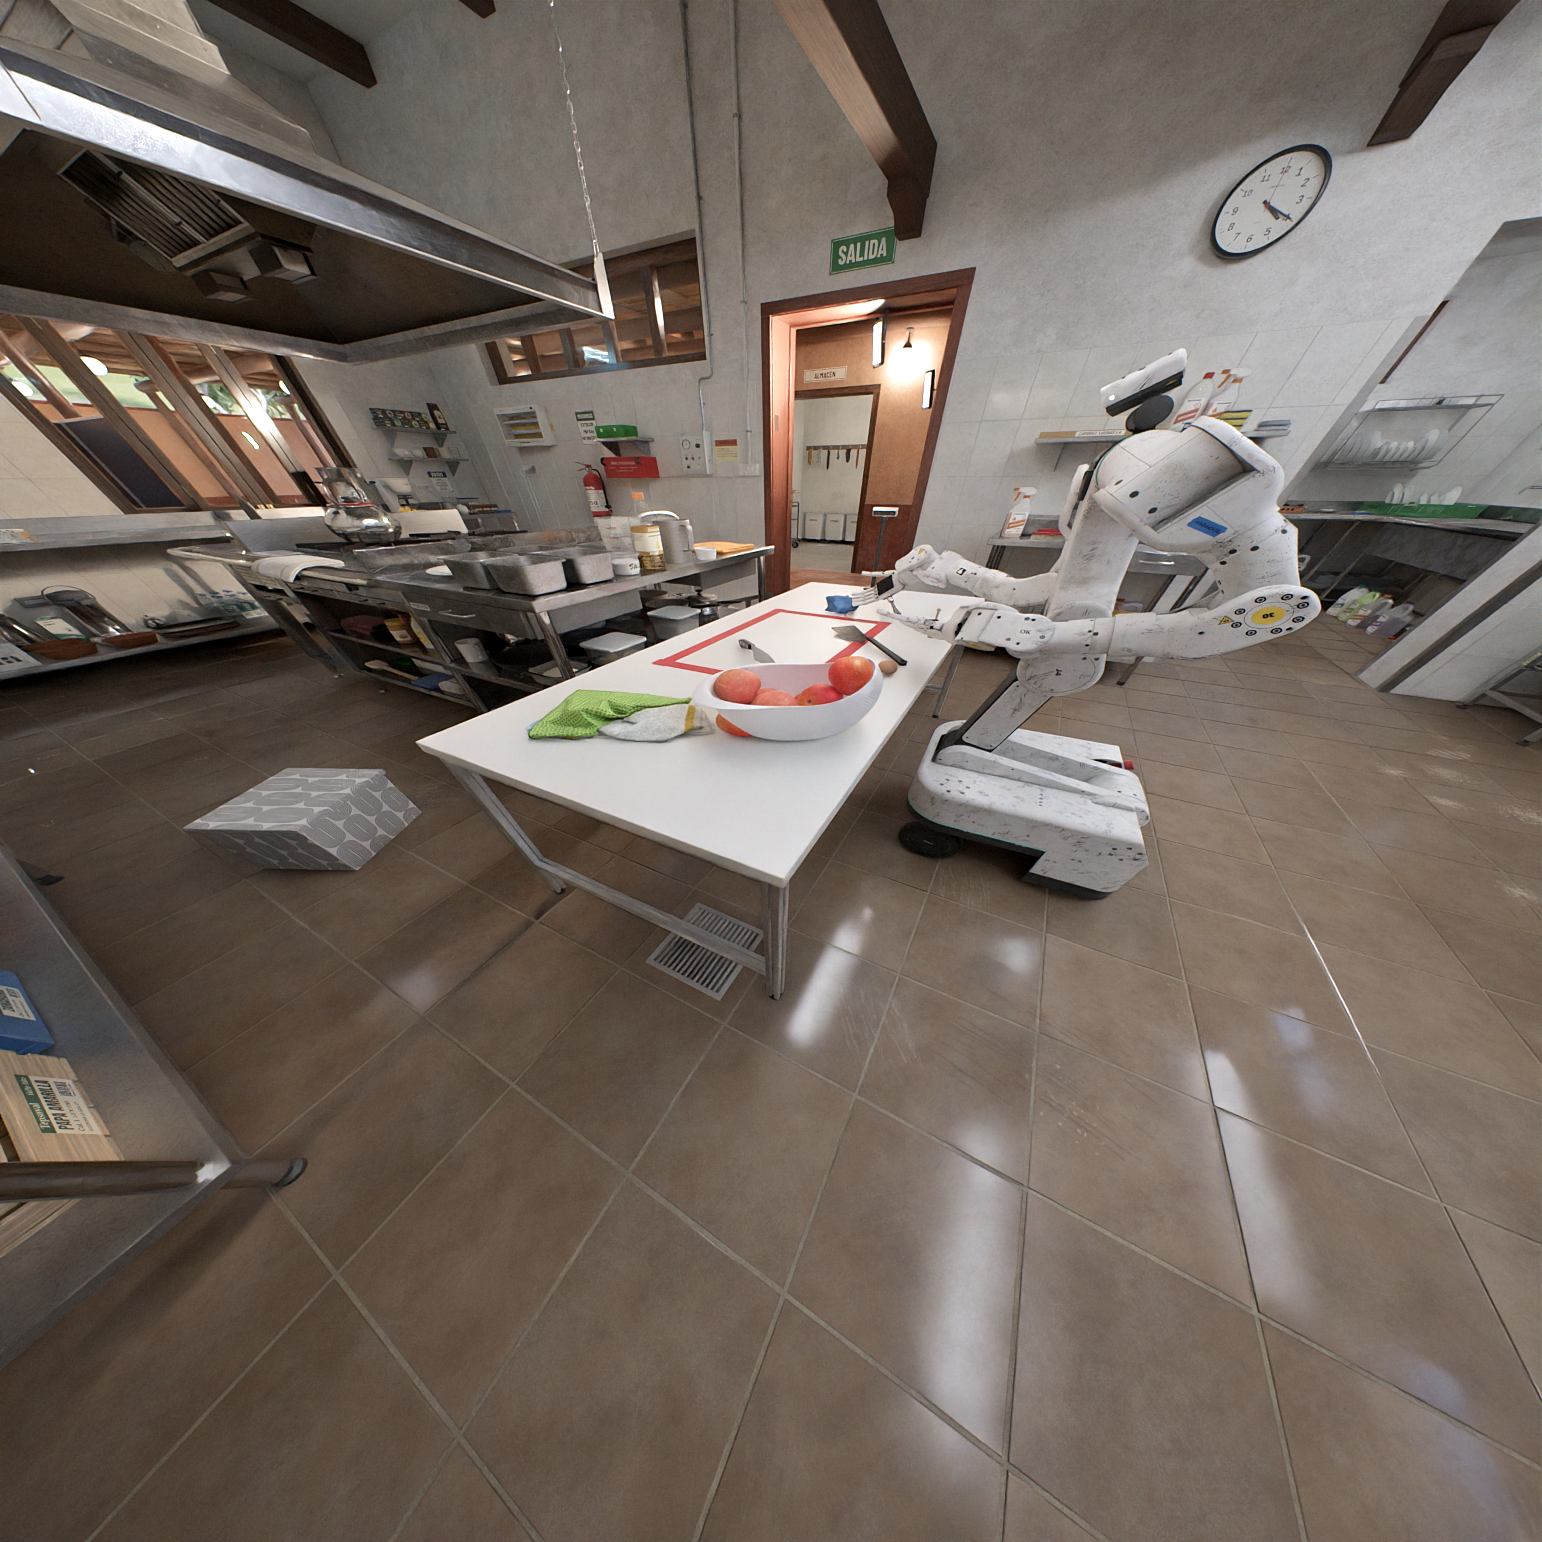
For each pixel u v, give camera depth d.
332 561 1.608
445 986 1.026
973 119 1.768
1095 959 1.080
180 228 1.375
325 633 2.125
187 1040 0.929
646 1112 0.822
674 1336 0.607
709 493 3.322
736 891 1.260
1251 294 1.763
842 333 3.854
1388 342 1.703
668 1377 0.580
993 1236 0.687
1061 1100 0.836
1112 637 0.694
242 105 1.201
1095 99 1.630
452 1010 0.980
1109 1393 0.569
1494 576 2.074
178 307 1.849
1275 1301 0.632
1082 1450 0.536
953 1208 0.713
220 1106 0.831
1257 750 1.902
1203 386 1.897
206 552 2.006
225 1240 0.685
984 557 2.810
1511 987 1.019
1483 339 3.074
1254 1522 0.499
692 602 2.154
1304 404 1.884
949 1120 0.811
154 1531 0.496
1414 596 3.602
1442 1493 0.513
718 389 2.820
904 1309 0.627
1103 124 1.656
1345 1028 0.944
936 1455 0.533
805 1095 0.844
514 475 4.019
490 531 2.313
